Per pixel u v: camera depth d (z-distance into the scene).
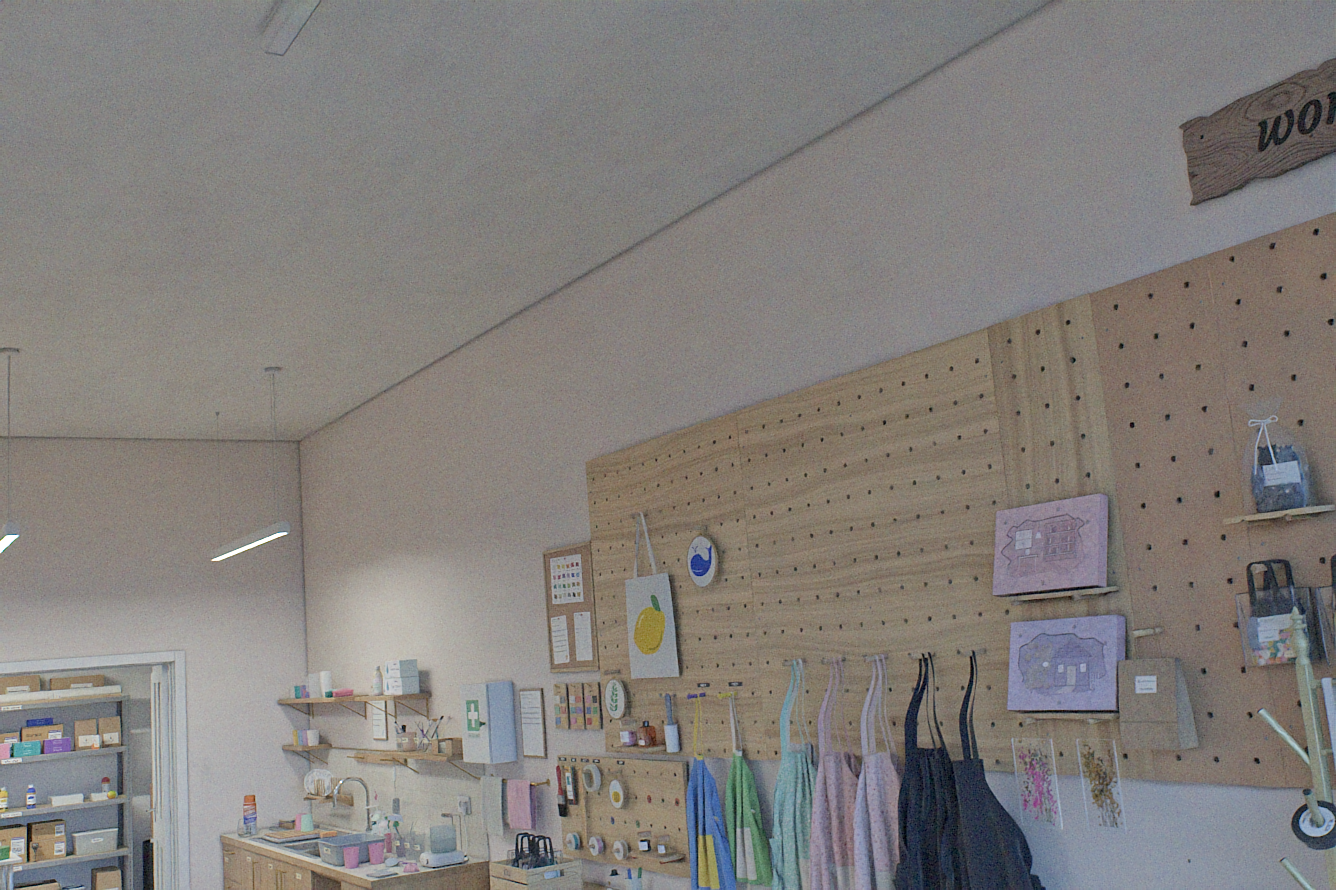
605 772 5.399
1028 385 3.613
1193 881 3.200
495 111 4.032
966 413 3.809
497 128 4.162
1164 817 3.271
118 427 8.403
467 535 6.887
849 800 4.114
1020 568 3.532
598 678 5.688
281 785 8.924
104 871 11.287
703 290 5.045
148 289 5.548
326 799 8.198
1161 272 3.257
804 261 4.520
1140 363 3.305
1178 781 3.238
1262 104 3.050
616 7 3.442
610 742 5.517
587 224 5.165
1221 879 3.136
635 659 5.303
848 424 4.252
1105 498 3.373
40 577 8.360
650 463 5.281
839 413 4.291
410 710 7.524
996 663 3.697
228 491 9.077
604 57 3.726
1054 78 3.602
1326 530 2.889
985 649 3.732
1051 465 3.541
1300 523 2.940
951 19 3.668
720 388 4.937
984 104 3.821
